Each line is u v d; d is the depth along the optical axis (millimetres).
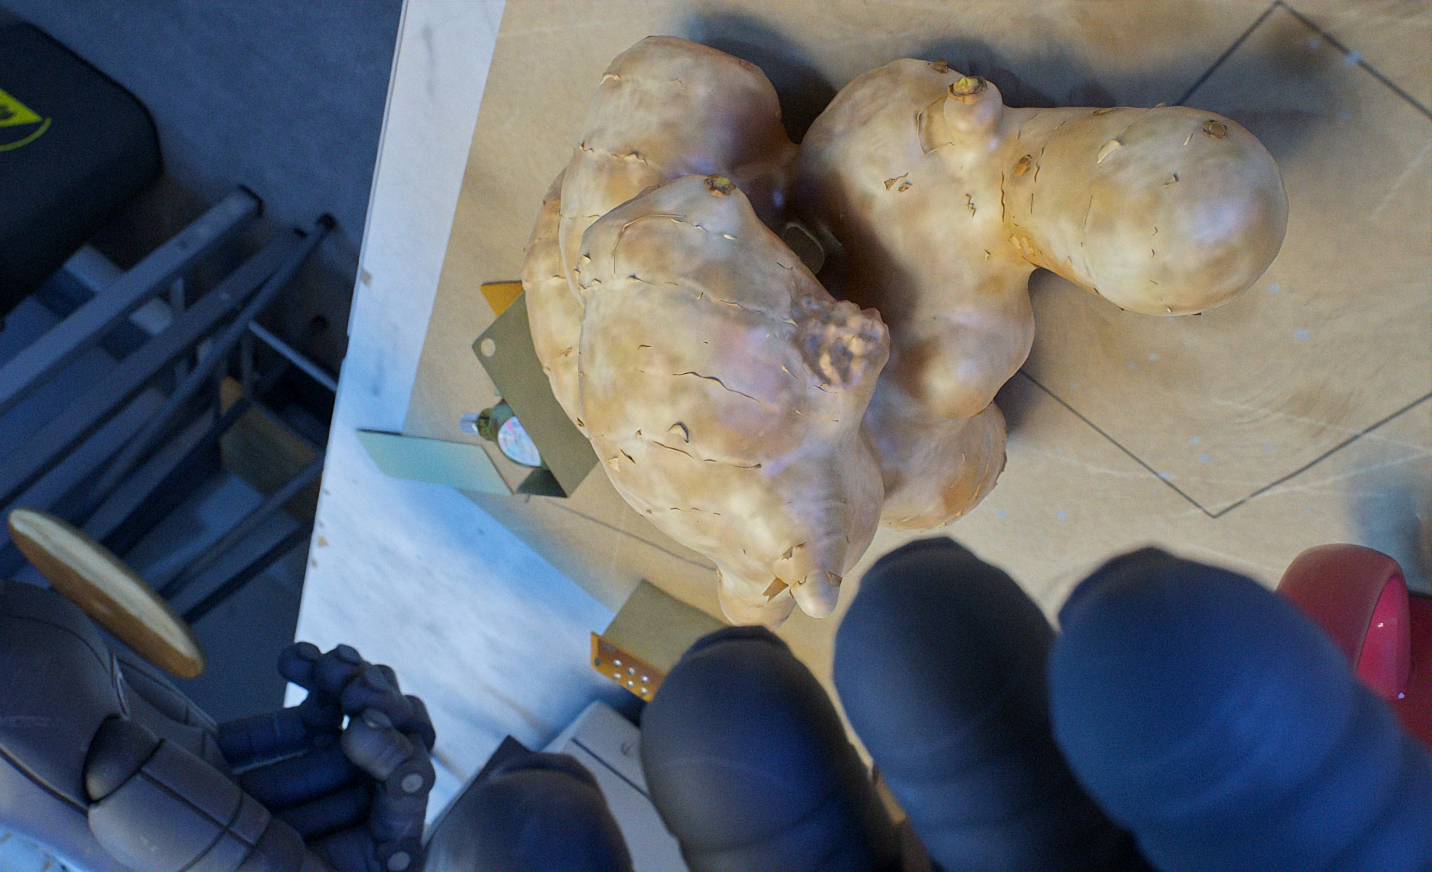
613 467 175
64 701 291
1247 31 166
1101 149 154
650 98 194
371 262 333
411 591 497
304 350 2196
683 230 165
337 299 1998
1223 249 148
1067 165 158
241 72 1687
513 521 397
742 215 167
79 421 1642
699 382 163
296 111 1683
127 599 1520
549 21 232
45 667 291
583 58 235
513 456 309
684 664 79
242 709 2108
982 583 66
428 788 341
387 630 549
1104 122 158
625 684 375
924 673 63
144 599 1496
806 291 173
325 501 477
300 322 2127
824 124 185
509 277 300
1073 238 157
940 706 63
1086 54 181
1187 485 230
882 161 176
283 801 365
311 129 1695
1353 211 176
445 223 301
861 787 78
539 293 233
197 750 353
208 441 1863
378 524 465
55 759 287
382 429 404
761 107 198
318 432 2369
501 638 481
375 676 349
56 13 1836
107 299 1738
